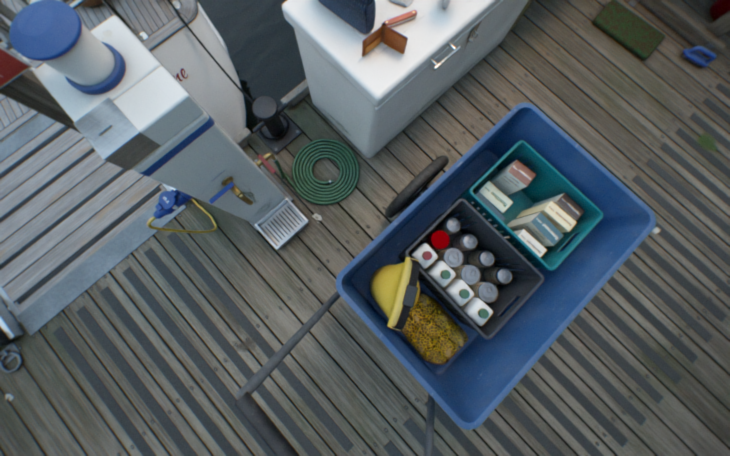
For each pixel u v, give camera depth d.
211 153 0.780
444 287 1.024
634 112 1.620
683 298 1.451
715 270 1.471
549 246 1.070
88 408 1.323
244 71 2.799
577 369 1.380
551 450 1.316
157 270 1.436
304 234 1.476
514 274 1.070
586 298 0.851
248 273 1.439
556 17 1.728
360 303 0.919
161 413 1.322
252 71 2.801
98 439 1.302
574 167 0.987
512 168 1.050
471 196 0.986
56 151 1.536
